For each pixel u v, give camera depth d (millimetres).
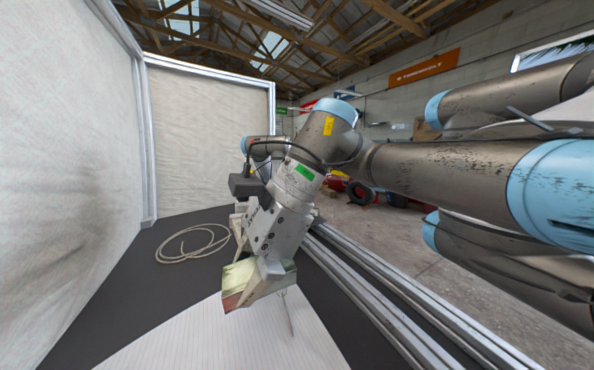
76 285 368
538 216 98
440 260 1504
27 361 308
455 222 270
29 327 298
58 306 337
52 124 305
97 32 472
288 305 358
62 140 320
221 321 335
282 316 339
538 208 97
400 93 4171
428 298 355
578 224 91
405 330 299
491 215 112
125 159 551
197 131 829
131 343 323
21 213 262
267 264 177
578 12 2745
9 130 252
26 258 274
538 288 225
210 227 674
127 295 406
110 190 459
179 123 789
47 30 328
